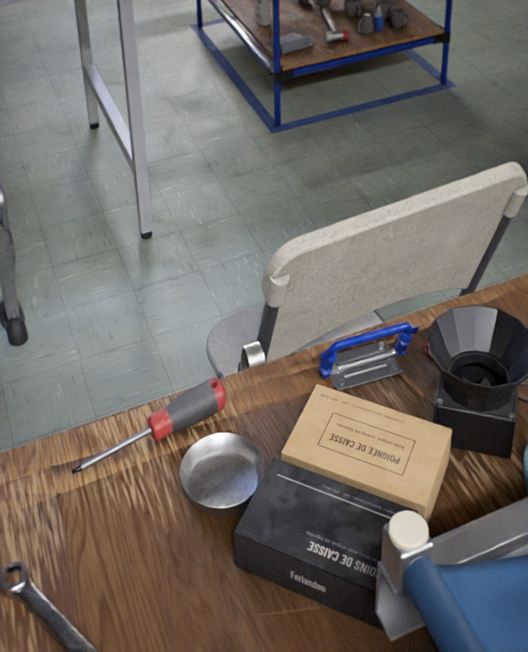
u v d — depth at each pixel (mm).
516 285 1250
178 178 3298
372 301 1432
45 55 4195
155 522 960
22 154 3478
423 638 845
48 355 2571
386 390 1100
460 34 4209
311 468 957
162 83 3919
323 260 1264
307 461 957
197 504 955
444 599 649
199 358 2538
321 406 1018
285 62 3500
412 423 993
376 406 1015
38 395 2446
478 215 1391
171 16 4509
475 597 677
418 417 1064
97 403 2415
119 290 2793
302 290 1298
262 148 3447
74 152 3476
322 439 980
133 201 3188
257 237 2988
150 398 2422
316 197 3165
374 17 3685
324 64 3533
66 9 4634
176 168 3354
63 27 4450
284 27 3767
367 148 3418
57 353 2576
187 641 851
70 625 858
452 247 1428
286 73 3480
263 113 3667
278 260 1228
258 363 1147
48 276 2863
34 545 942
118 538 946
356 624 859
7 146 3532
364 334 1077
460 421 1005
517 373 1012
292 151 3421
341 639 848
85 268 2889
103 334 2634
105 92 3298
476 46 4099
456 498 970
